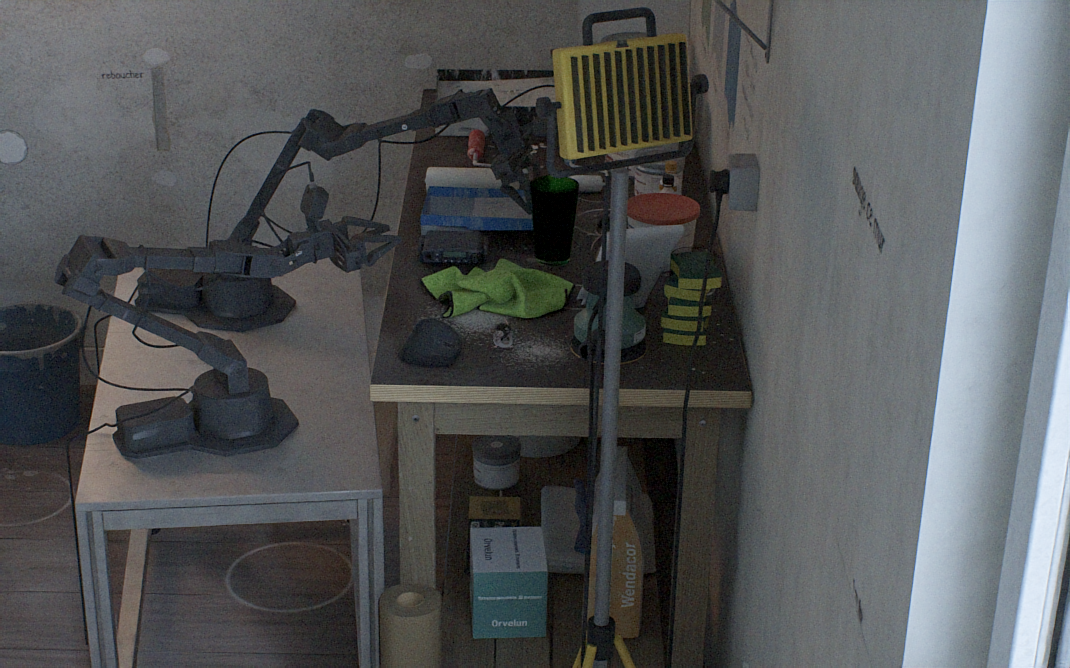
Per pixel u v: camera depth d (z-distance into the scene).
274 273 3.057
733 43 3.348
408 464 3.049
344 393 3.283
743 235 3.144
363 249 3.078
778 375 2.682
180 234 4.487
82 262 2.905
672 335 3.079
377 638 3.107
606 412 2.776
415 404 3.001
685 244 3.347
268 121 4.363
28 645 3.646
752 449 2.967
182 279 3.580
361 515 3.000
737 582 3.136
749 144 3.083
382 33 4.270
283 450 3.093
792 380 2.543
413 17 4.254
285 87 4.326
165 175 4.421
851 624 2.059
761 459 2.854
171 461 3.052
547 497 3.705
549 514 3.646
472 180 3.643
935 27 1.691
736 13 3.308
